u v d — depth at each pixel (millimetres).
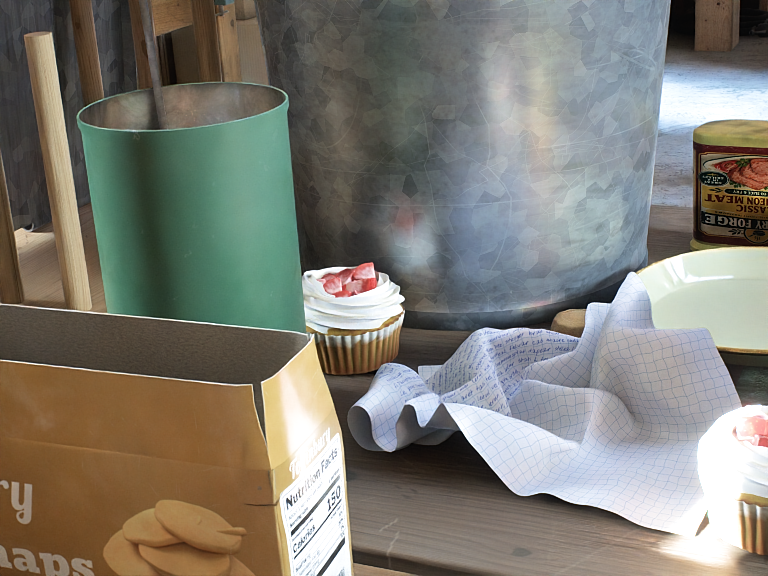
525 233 782
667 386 649
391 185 778
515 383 709
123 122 682
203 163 608
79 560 452
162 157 605
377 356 754
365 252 809
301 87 793
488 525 594
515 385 707
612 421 656
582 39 744
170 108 695
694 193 897
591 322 711
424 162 764
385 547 582
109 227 633
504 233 780
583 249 802
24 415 439
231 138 610
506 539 582
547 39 735
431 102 747
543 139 760
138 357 477
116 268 639
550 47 738
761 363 707
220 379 468
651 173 845
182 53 3732
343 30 749
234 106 693
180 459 421
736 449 547
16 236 976
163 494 428
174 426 418
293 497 424
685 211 996
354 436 663
